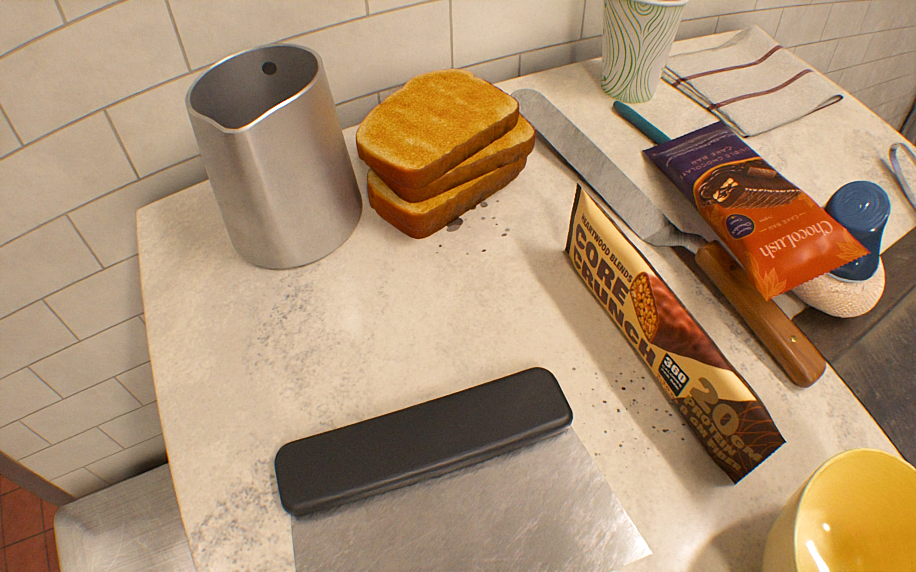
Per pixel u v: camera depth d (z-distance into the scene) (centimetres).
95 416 58.2
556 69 51.8
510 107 37.6
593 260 32.0
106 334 50.8
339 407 30.2
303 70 33.6
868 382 29.8
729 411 24.8
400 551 25.3
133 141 38.7
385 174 34.8
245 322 33.8
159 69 35.8
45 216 38.3
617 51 44.4
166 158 41.4
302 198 32.6
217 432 29.2
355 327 33.5
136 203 42.8
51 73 31.0
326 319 33.9
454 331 33.3
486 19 46.8
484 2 45.3
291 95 35.9
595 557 24.8
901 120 119.6
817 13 68.0
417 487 27.3
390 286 35.4
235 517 26.2
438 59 47.8
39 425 54.0
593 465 27.8
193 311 34.4
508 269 36.1
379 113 36.9
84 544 54.8
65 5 28.3
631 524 25.8
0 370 45.6
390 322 33.7
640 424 29.2
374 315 34.1
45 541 102.8
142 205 43.2
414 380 31.3
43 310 44.3
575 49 54.2
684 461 27.8
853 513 22.9
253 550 25.1
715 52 53.9
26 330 44.6
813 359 29.5
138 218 40.2
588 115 46.8
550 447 28.5
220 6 34.8
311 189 32.6
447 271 36.1
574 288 35.1
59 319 46.1
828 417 28.7
